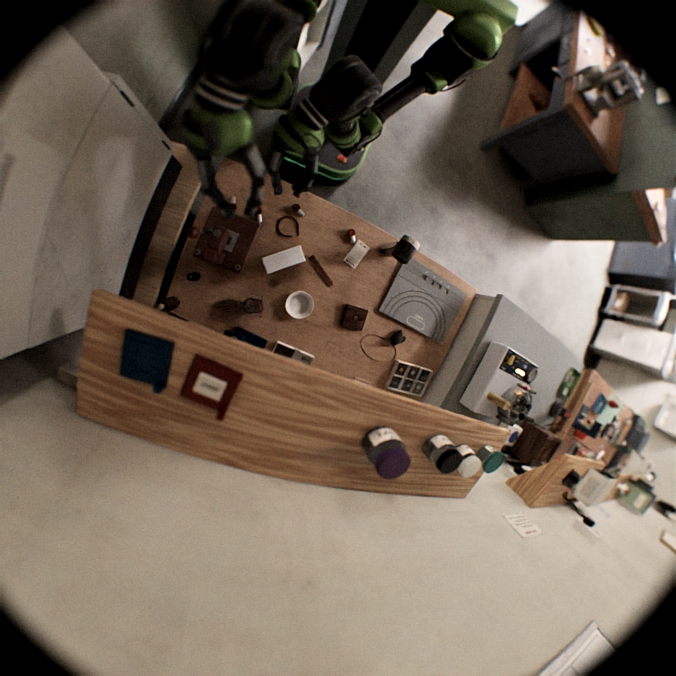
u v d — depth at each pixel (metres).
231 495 0.380
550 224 1.674
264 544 0.316
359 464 0.500
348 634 0.216
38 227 0.240
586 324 2.274
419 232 1.599
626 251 1.900
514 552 0.444
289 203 0.710
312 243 0.758
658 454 1.437
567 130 0.916
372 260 0.810
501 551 0.441
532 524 0.579
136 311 0.336
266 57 0.170
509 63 1.293
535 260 1.866
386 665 0.181
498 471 0.912
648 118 0.661
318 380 0.427
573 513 0.719
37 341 0.316
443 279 0.867
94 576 0.163
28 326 0.285
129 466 0.328
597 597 0.300
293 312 0.802
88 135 0.242
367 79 0.283
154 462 0.363
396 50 0.561
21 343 0.277
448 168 1.505
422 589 0.311
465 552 0.419
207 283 0.727
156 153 0.438
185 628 0.163
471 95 1.357
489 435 0.568
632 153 0.812
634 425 1.464
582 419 1.105
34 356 0.398
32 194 0.203
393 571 0.337
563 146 1.039
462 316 0.940
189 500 0.331
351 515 0.443
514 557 0.427
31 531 0.157
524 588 0.335
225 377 0.387
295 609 0.233
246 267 0.739
